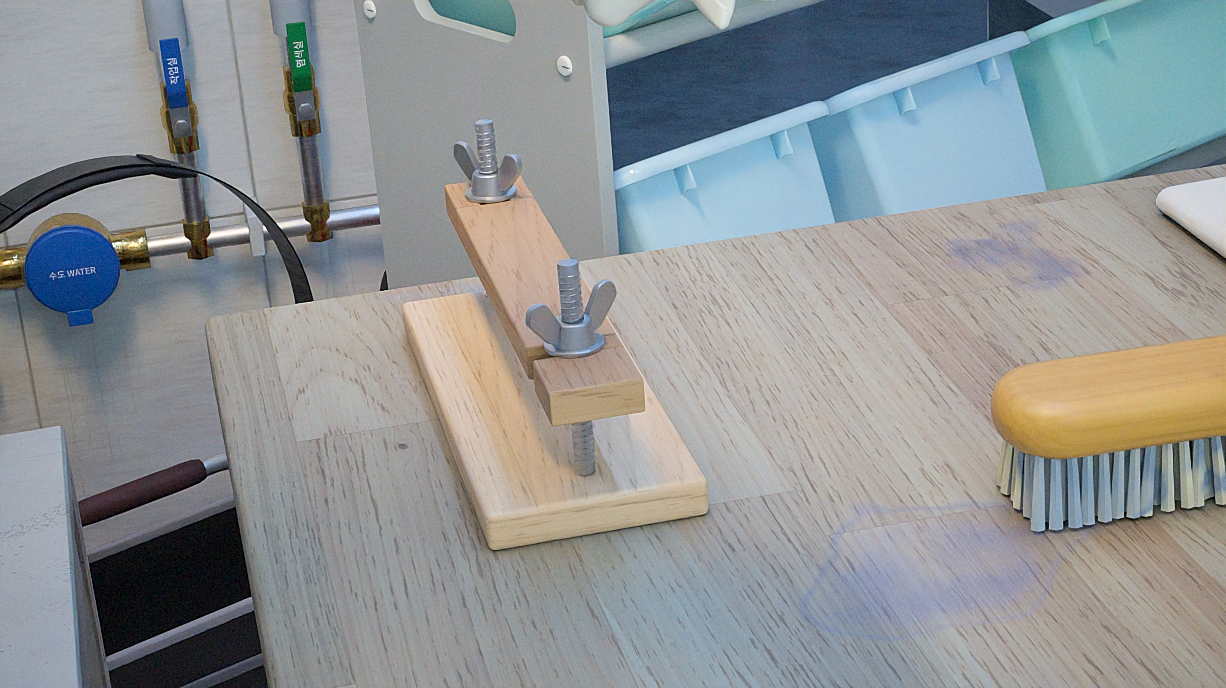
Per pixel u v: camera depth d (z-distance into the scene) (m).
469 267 1.620
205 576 2.336
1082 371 0.863
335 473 0.944
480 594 0.846
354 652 0.815
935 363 0.999
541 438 0.923
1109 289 1.059
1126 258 1.091
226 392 1.026
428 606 0.841
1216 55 1.835
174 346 2.442
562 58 1.456
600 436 0.921
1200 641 0.782
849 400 0.972
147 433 2.472
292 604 0.849
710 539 0.871
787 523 0.878
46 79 2.308
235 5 2.321
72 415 2.446
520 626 0.823
